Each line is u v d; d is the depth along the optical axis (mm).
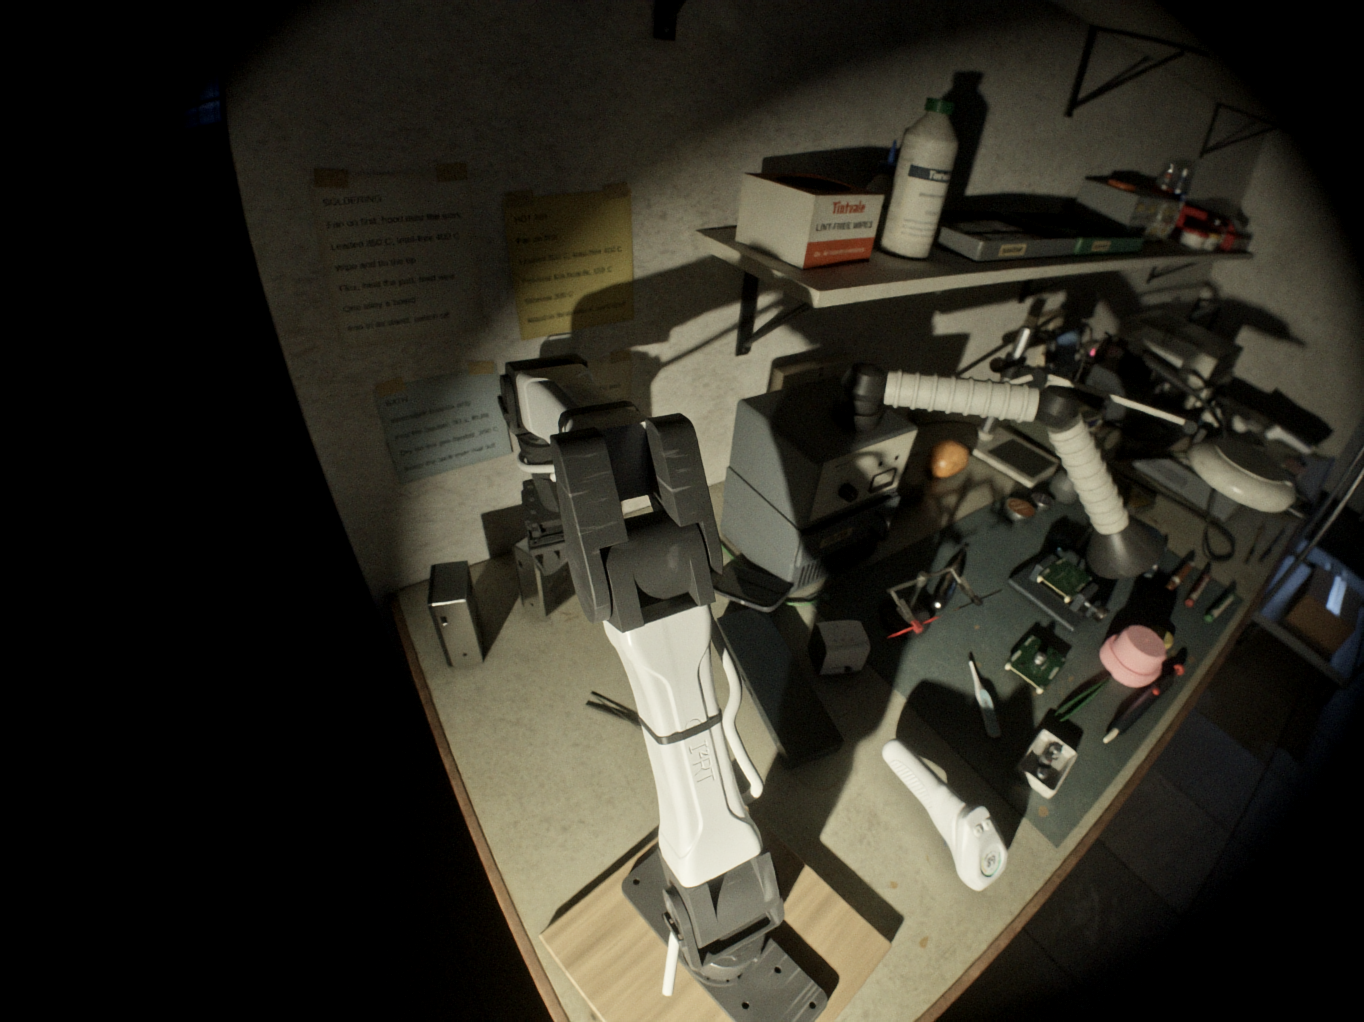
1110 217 1134
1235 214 1950
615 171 632
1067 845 587
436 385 650
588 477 350
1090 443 682
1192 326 1684
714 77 631
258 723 1319
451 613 631
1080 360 1593
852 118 770
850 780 632
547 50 520
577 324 708
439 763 1326
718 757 392
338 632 1573
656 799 592
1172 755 1537
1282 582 1730
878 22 701
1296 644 1721
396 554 741
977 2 765
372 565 728
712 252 713
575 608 781
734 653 726
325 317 541
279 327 520
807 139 749
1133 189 1117
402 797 1249
